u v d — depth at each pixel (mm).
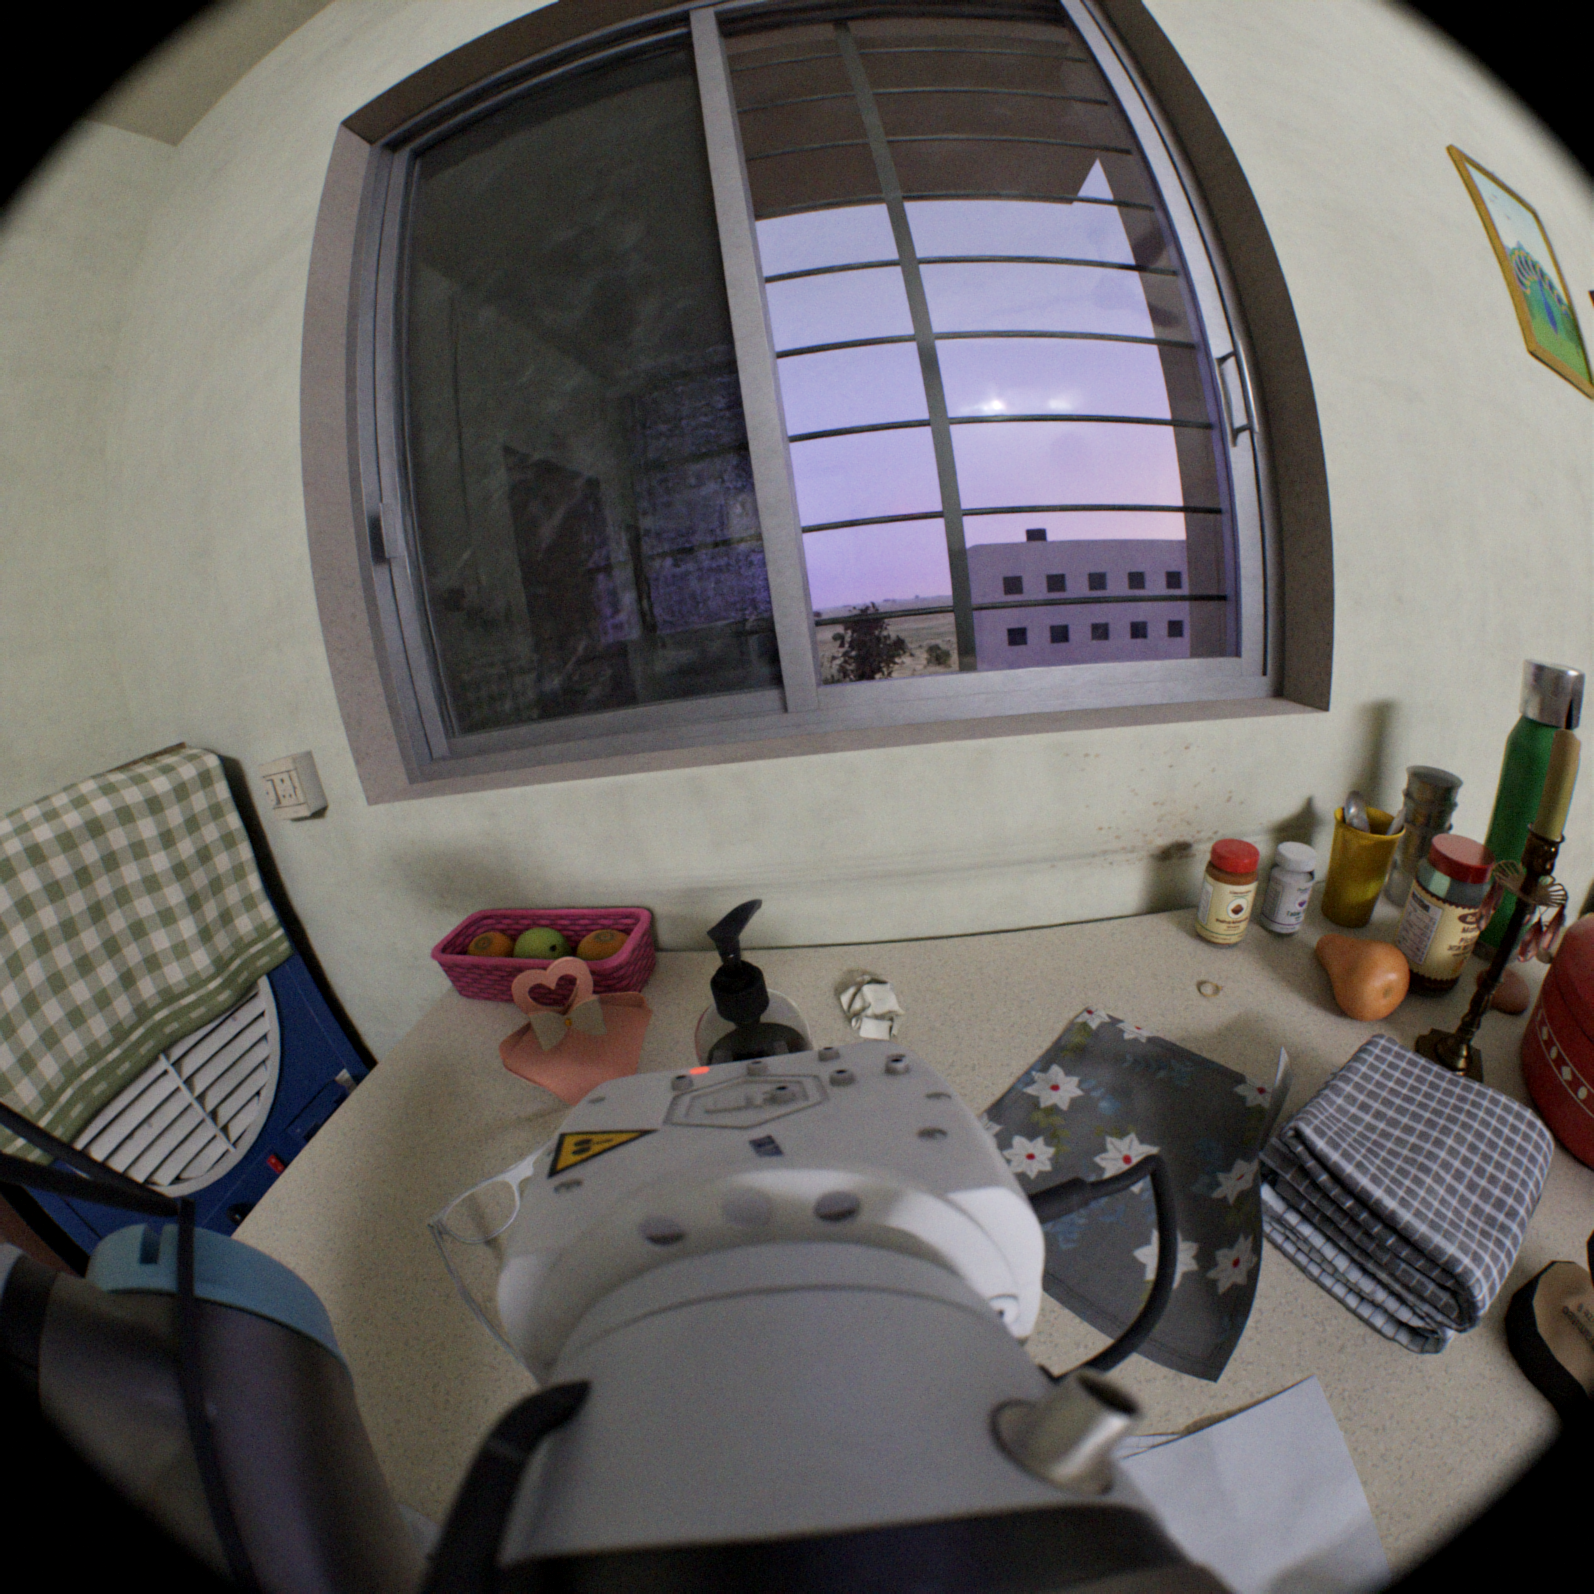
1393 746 433
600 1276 56
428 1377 151
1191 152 278
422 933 659
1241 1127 258
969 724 550
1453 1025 239
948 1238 62
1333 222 228
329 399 465
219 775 548
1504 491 288
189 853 485
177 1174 326
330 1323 56
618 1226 58
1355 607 394
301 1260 198
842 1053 151
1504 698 377
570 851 580
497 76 284
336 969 729
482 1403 145
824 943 584
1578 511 239
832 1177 64
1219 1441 88
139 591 531
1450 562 347
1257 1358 121
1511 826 247
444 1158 315
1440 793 335
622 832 564
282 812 575
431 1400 137
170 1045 392
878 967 514
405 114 288
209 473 453
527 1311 56
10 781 332
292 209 296
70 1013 251
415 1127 342
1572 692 176
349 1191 268
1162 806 494
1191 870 513
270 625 527
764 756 533
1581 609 290
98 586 507
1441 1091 161
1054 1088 338
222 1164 405
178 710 600
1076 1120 308
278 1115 543
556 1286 54
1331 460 348
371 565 573
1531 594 319
